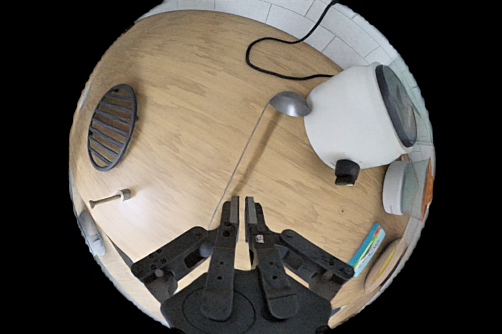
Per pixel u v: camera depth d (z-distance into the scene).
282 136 0.237
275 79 0.239
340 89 0.145
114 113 0.197
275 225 0.232
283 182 0.236
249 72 0.233
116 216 0.193
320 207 0.244
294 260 0.088
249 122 0.231
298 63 0.247
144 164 0.207
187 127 0.219
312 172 0.243
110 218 0.190
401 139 0.099
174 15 0.212
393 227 0.284
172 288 0.050
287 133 0.238
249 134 0.231
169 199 0.212
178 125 0.217
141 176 0.206
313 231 0.241
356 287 0.265
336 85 0.154
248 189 0.228
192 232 0.083
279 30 0.246
